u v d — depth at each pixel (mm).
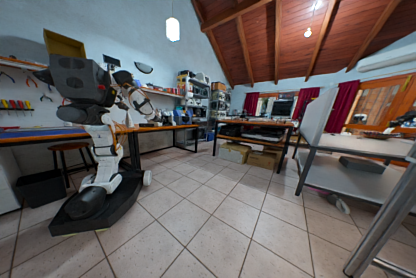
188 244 712
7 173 857
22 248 661
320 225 870
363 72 2531
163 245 701
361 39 2255
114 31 1571
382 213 496
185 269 596
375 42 2239
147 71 1972
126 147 2024
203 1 2393
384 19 1861
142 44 1865
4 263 595
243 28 2643
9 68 1059
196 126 2228
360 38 2245
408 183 430
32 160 1282
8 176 857
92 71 669
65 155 1471
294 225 863
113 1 1500
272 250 695
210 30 2851
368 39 2134
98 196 757
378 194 979
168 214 919
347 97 2712
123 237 738
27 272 565
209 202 1061
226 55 3414
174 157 2140
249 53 3158
